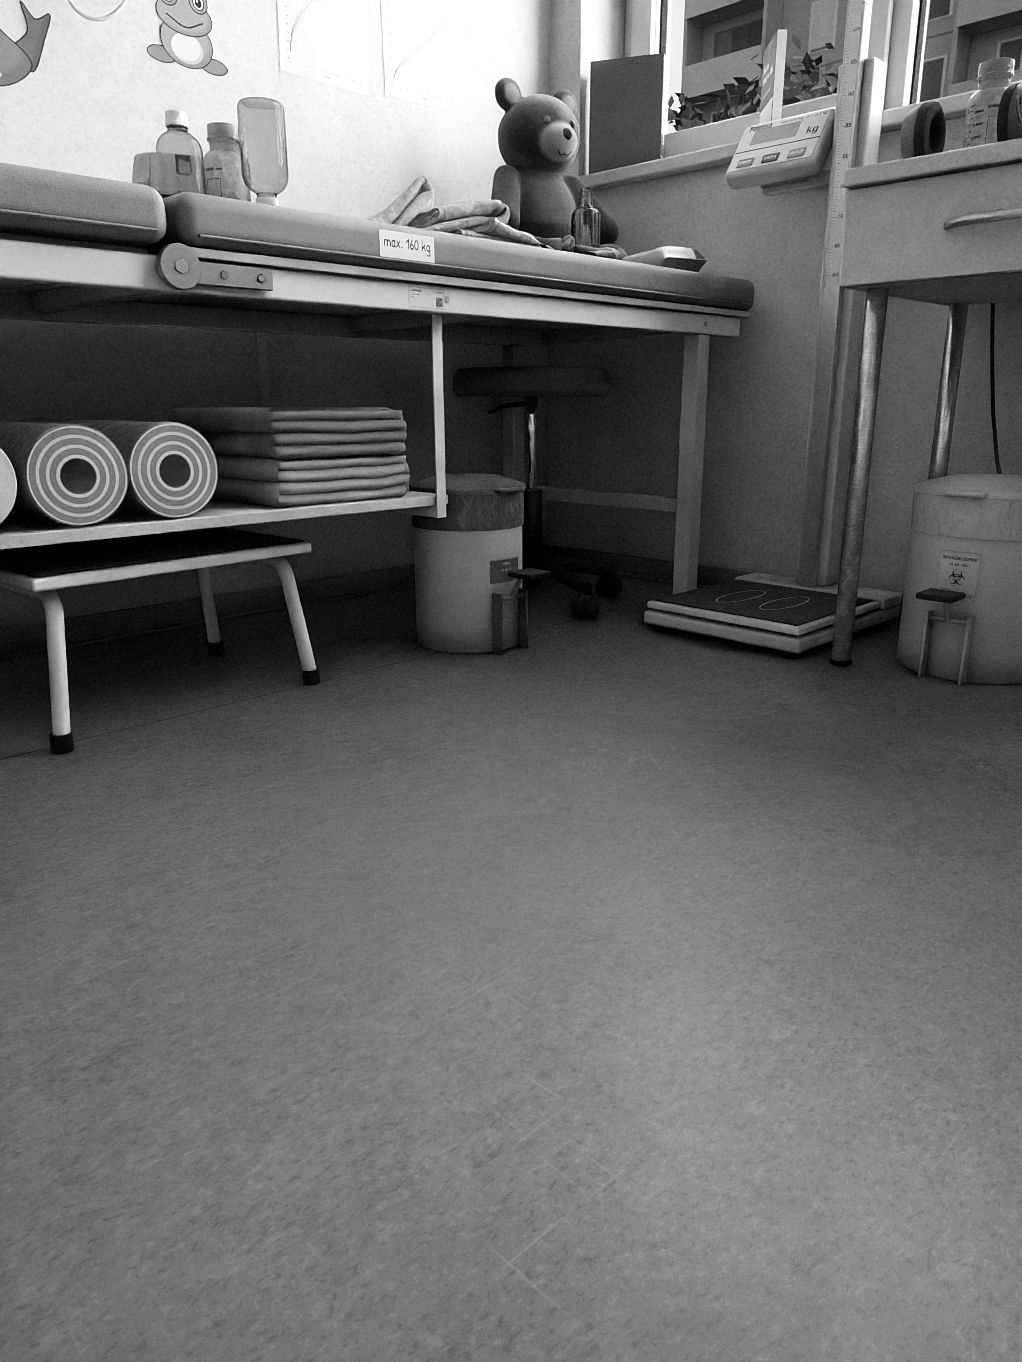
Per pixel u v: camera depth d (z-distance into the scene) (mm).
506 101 1972
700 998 712
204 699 1427
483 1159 561
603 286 1649
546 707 1386
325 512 1397
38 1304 472
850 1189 540
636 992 719
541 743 1241
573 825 1002
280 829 994
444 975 741
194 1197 535
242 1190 540
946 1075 630
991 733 1274
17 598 1677
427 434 2255
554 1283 483
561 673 1558
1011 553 1428
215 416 1417
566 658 1648
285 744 1240
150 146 1683
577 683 1503
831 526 1895
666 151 2271
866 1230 513
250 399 1916
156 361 1767
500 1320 463
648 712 1363
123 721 1330
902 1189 539
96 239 1089
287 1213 525
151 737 1266
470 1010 699
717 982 731
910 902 847
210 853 942
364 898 856
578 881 885
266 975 742
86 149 1611
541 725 1310
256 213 1180
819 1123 589
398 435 1480
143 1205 530
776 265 1991
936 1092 615
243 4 1748
